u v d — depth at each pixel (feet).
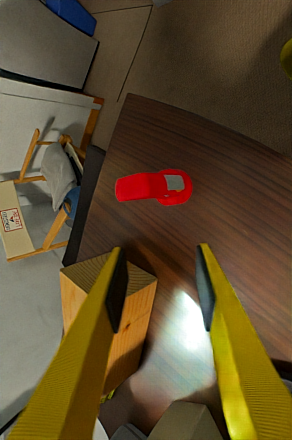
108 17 4.439
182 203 0.745
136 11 3.856
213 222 0.678
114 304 0.224
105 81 4.853
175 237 0.785
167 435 0.717
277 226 0.542
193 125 0.667
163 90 3.853
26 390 2.025
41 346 2.558
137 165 0.853
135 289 0.769
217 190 0.653
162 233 0.822
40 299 3.232
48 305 3.202
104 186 1.004
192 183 0.707
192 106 3.532
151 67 3.918
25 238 3.591
